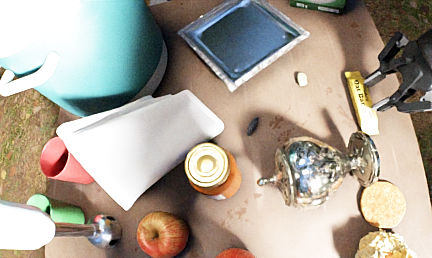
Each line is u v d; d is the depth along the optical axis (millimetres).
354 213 369
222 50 480
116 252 423
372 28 470
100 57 354
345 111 426
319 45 480
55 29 276
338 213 375
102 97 420
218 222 409
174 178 448
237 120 461
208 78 502
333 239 363
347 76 435
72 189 483
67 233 325
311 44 484
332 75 453
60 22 275
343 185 387
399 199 349
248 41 476
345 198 380
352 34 474
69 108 440
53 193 489
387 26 1404
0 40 248
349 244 355
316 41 484
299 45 488
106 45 349
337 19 493
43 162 407
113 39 354
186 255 400
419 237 329
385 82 427
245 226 398
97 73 372
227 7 509
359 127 412
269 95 465
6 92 290
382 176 377
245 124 455
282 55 488
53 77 338
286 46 441
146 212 437
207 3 576
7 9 215
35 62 299
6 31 239
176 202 433
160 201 439
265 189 412
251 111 461
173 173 452
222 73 446
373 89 428
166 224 359
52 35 278
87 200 468
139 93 478
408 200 354
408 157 376
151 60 456
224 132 458
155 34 458
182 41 549
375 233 327
